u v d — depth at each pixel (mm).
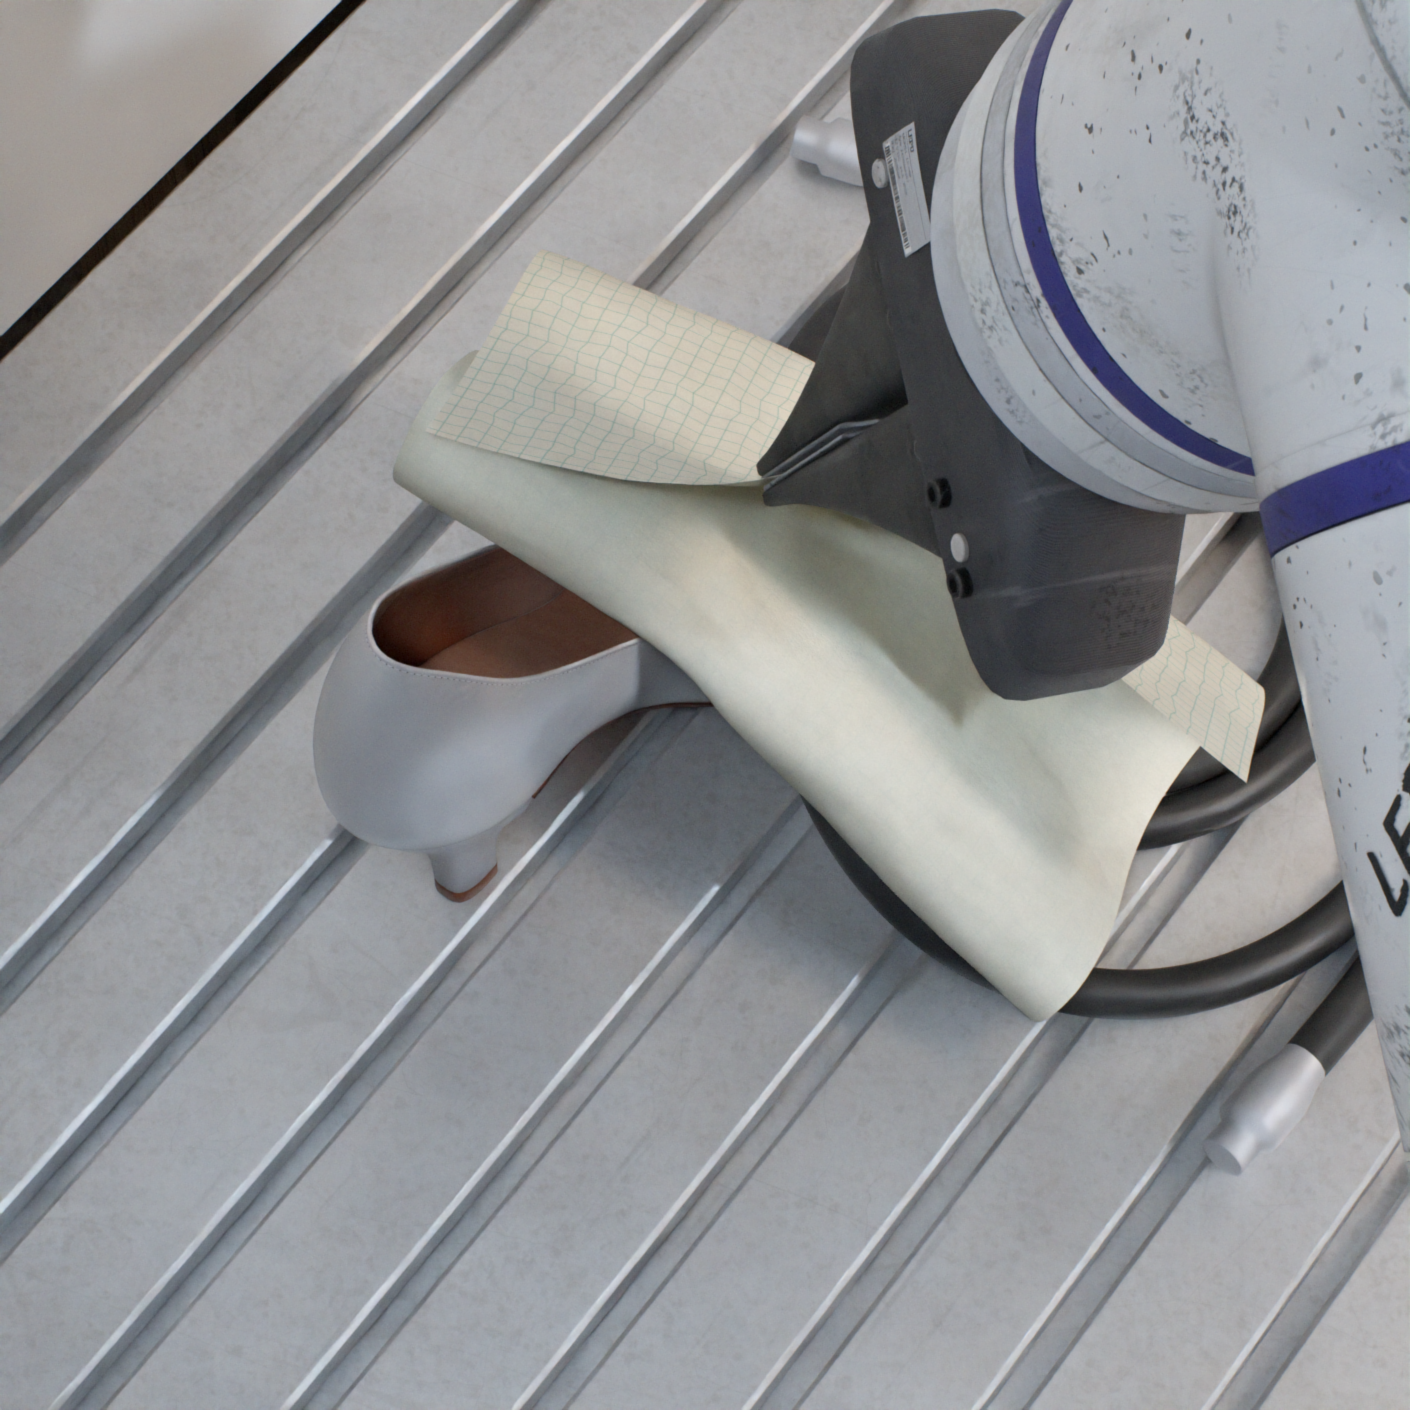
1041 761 935
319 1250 916
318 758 869
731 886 975
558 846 984
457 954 963
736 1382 901
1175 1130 934
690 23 1108
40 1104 934
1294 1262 918
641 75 1098
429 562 1012
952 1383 902
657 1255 929
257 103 1875
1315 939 947
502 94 1089
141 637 999
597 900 963
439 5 1104
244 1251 916
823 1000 950
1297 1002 965
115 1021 945
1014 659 724
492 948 970
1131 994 938
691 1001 950
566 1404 900
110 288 1054
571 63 1094
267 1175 932
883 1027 947
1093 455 645
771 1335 907
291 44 1093
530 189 1077
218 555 1012
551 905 962
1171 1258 918
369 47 1096
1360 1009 936
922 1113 936
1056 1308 916
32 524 1030
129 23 1010
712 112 1086
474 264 1074
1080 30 609
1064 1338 920
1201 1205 925
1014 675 728
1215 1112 950
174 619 1002
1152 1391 902
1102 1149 932
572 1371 915
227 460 1027
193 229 1064
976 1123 945
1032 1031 947
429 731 847
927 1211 936
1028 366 638
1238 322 567
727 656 886
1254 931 961
